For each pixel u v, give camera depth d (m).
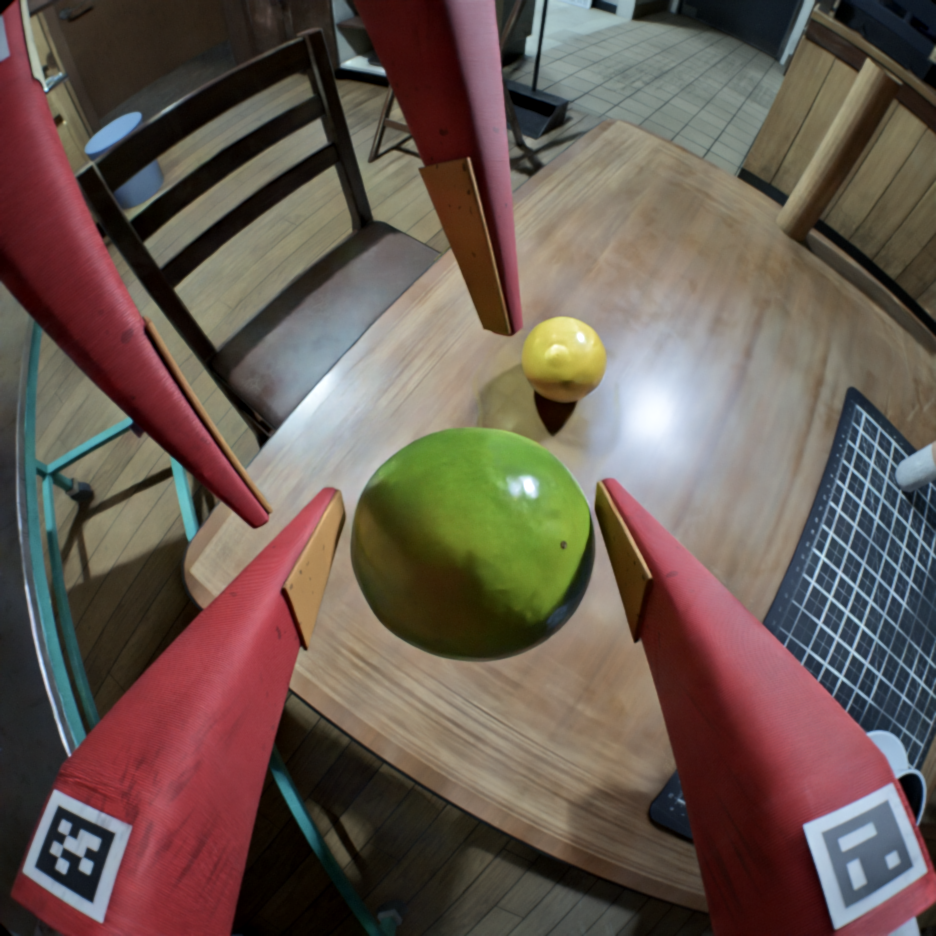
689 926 0.759
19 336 0.431
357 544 0.102
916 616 0.324
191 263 0.623
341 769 0.915
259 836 0.835
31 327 0.448
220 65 1.765
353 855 0.839
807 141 1.247
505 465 0.094
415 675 0.311
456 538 0.087
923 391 0.420
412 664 0.314
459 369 0.390
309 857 0.828
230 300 1.314
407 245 0.817
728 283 0.443
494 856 0.855
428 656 0.316
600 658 0.319
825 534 0.350
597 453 0.371
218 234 0.632
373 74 1.753
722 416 0.387
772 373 0.407
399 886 0.816
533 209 0.461
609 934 0.765
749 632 0.058
